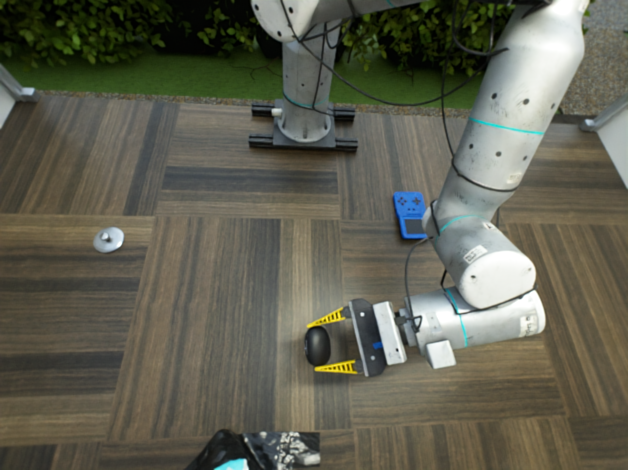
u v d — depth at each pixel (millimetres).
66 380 602
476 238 434
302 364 656
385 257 781
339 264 761
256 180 842
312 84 713
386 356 450
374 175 889
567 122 2335
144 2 1809
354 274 754
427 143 963
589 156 1009
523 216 879
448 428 631
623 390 698
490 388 672
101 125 870
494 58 405
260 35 2147
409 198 848
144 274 704
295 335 679
